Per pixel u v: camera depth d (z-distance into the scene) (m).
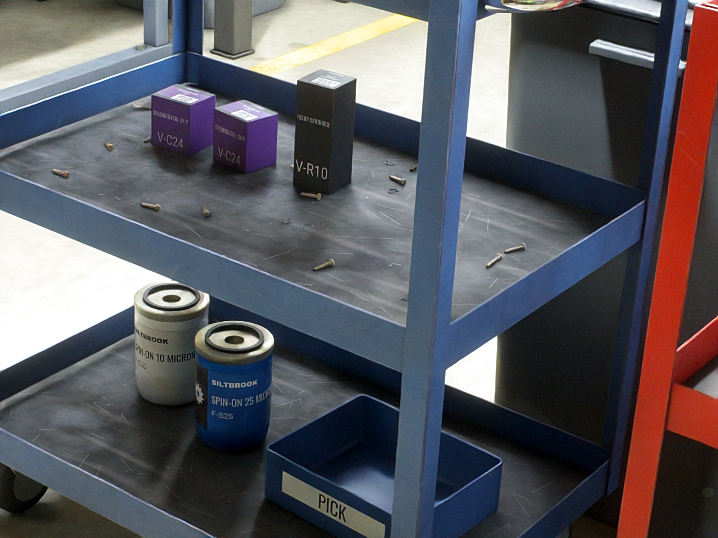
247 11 3.743
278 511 1.915
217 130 1.952
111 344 2.254
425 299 1.489
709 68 1.326
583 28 1.897
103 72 3.557
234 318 2.312
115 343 2.257
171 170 1.936
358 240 1.787
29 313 2.602
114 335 2.254
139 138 2.022
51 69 3.635
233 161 1.947
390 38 3.955
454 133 1.419
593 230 1.844
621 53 1.853
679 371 1.527
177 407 2.113
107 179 1.902
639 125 1.901
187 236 1.774
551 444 2.044
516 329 2.121
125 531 2.088
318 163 1.884
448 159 1.426
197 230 1.789
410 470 1.571
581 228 1.847
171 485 1.952
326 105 1.848
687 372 1.545
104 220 1.724
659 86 1.791
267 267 1.716
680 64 1.820
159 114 1.981
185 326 2.058
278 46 3.857
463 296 1.679
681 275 1.407
